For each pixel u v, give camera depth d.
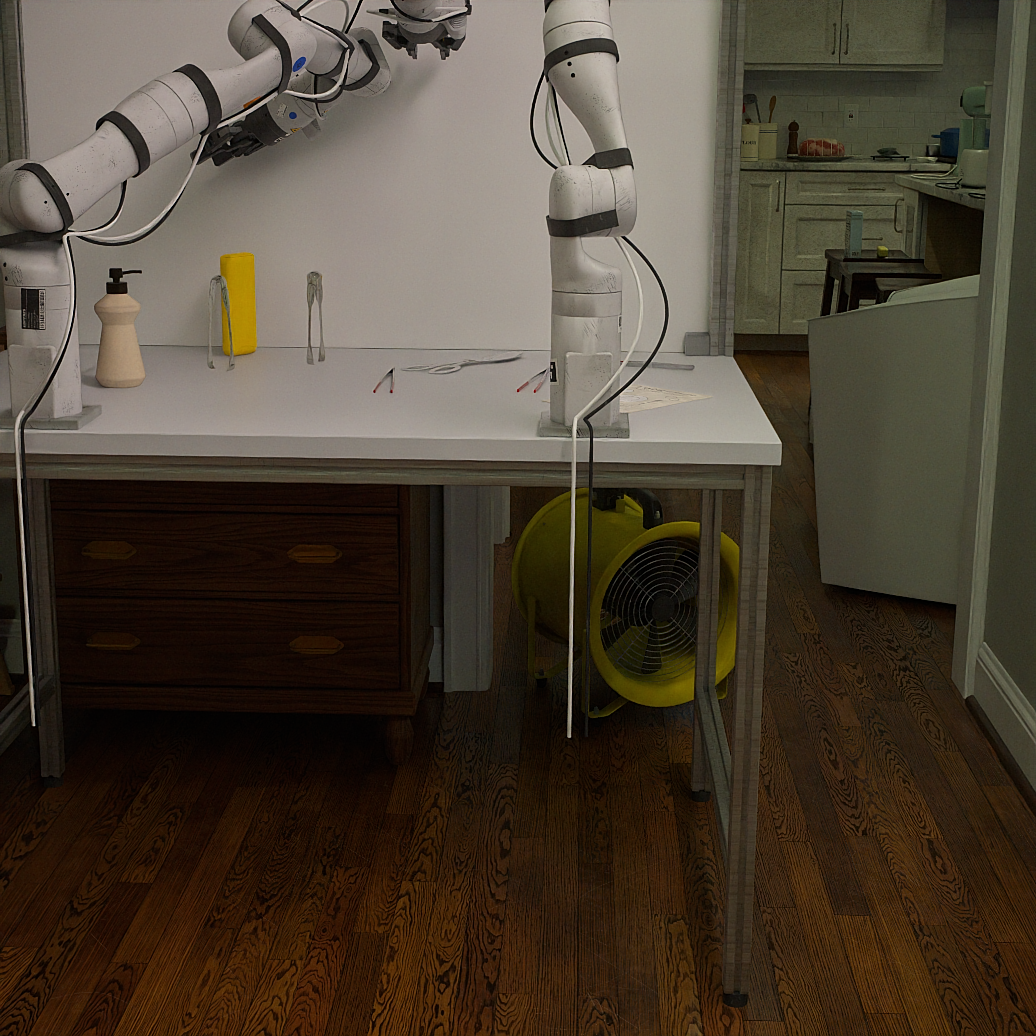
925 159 8.400
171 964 2.576
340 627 3.264
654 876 2.876
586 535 3.602
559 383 2.297
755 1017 2.442
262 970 2.561
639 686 3.508
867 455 4.330
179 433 2.294
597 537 3.570
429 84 2.941
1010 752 3.375
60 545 3.248
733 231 2.939
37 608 3.138
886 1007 2.471
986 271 3.586
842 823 3.089
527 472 2.306
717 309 2.971
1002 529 3.535
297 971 2.559
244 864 2.909
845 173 8.253
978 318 3.650
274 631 3.271
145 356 2.940
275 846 2.978
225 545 3.235
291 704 3.297
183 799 3.171
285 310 3.040
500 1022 2.423
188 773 3.291
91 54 2.950
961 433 4.196
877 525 4.373
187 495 3.216
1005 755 3.370
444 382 2.705
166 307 3.047
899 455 4.287
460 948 2.631
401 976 2.547
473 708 3.647
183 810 3.123
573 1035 2.392
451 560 3.676
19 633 3.765
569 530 3.661
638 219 2.980
